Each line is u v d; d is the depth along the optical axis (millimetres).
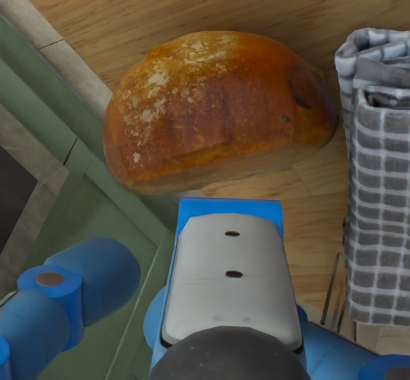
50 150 1784
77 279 164
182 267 90
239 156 254
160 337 77
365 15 270
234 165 275
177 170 261
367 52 261
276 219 109
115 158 279
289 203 390
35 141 1702
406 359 119
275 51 267
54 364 1658
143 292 1901
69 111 1940
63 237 1763
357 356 123
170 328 76
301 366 66
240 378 62
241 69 257
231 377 62
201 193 2084
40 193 1678
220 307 75
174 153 257
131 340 1834
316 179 363
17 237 1606
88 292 165
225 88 256
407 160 236
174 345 72
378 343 2328
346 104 281
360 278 293
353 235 288
